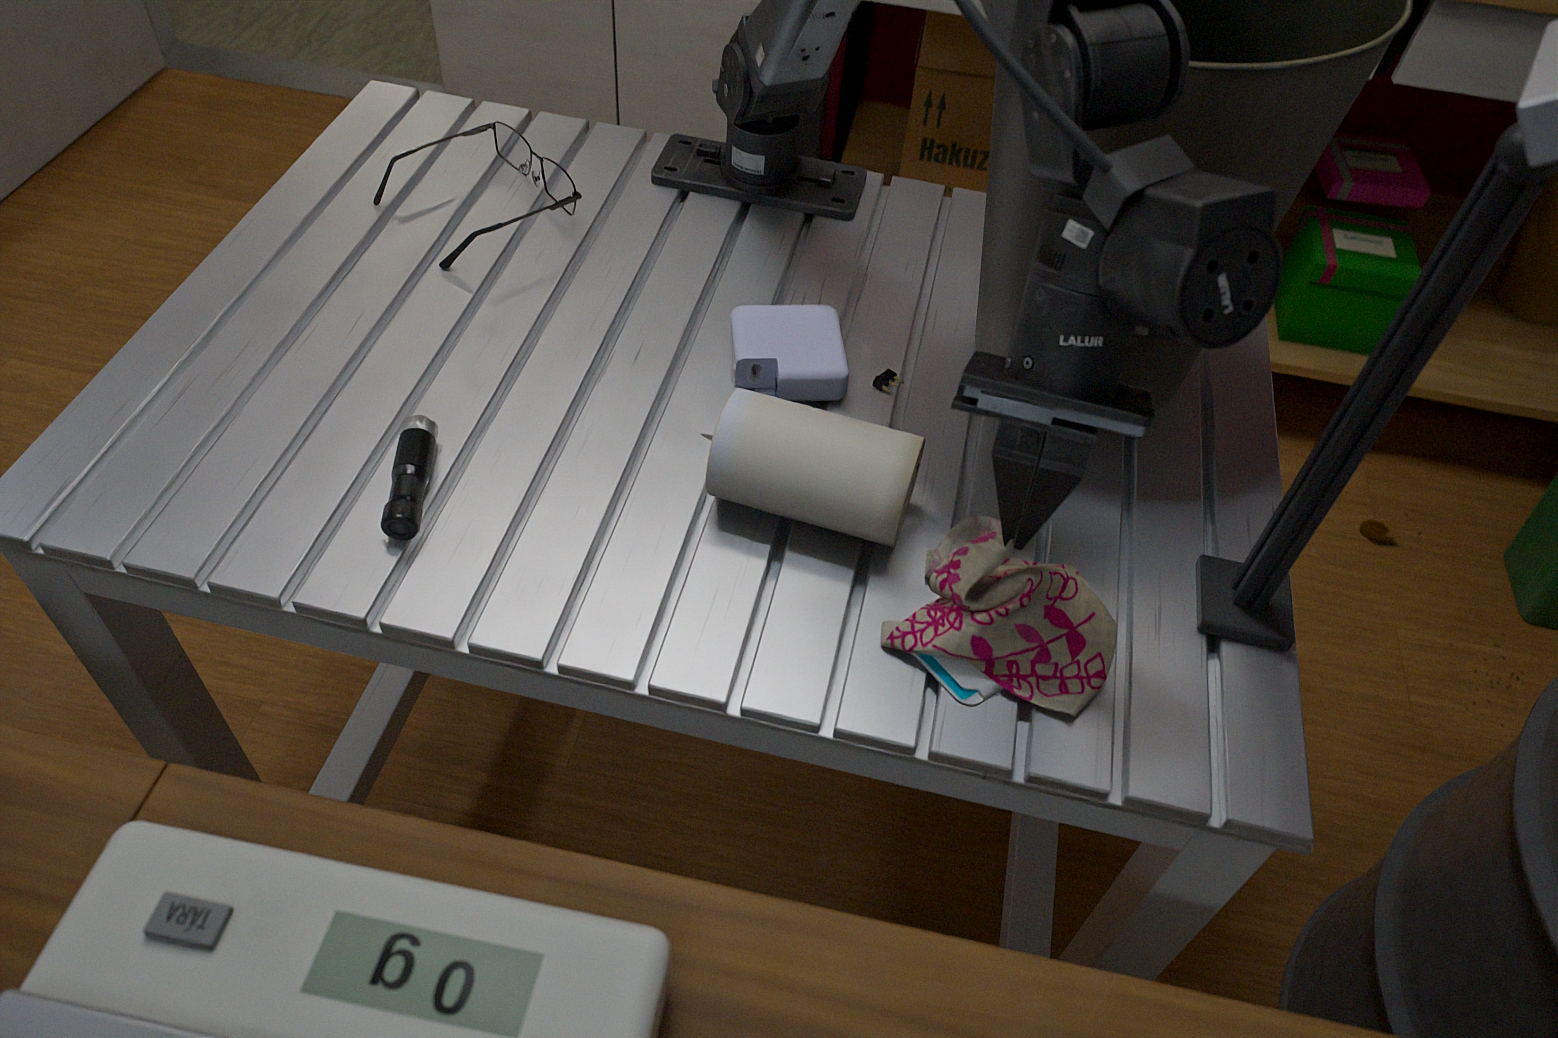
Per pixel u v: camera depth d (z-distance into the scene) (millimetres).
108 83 2533
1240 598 739
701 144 1048
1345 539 1964
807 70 898
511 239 969
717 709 692
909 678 705
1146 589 764
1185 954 1473
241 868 482
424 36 2880
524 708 1645
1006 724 688
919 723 686
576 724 1634
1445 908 1116
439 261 942
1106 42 529
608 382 861
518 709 1644
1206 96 638
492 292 920
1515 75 1484
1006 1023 509
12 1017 426
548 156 1052
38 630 1678
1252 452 856
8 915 512
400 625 707
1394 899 1222
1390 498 2036
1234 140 664
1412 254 1858
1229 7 798
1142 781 669
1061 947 1469
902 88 2381
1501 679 1792
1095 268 576
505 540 760
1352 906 1354
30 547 737
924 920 1480
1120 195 523
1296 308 1900
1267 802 666
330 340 871
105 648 844
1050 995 519
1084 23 529
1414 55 1490
